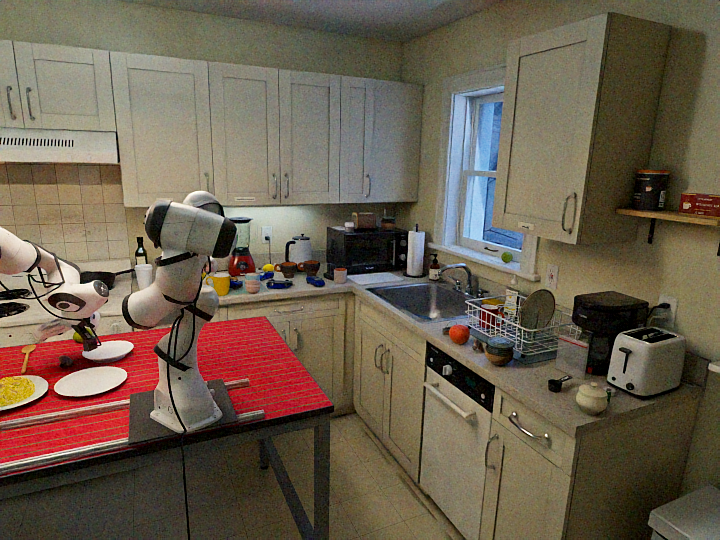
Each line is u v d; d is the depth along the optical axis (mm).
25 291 2426
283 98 2637
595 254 1958
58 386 1554
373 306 2557
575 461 1389
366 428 2903
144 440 1267
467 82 2598
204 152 2524
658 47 1604
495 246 2667
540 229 1797
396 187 3102
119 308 2241
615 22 1496
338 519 2167
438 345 1957
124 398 1529
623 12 1765
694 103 1565
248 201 2684
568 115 1649
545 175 1764
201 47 2693
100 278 2655
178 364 1345
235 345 1978
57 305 1555
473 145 2846
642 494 1598
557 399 1488
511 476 1649
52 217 2564
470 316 2250
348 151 2875
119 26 2503
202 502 2250
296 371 1754
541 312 1975
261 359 1849
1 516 2132
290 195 2782
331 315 2763
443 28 2786
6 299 2418
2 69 2086
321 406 1512
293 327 2674
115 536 2038
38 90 2164
